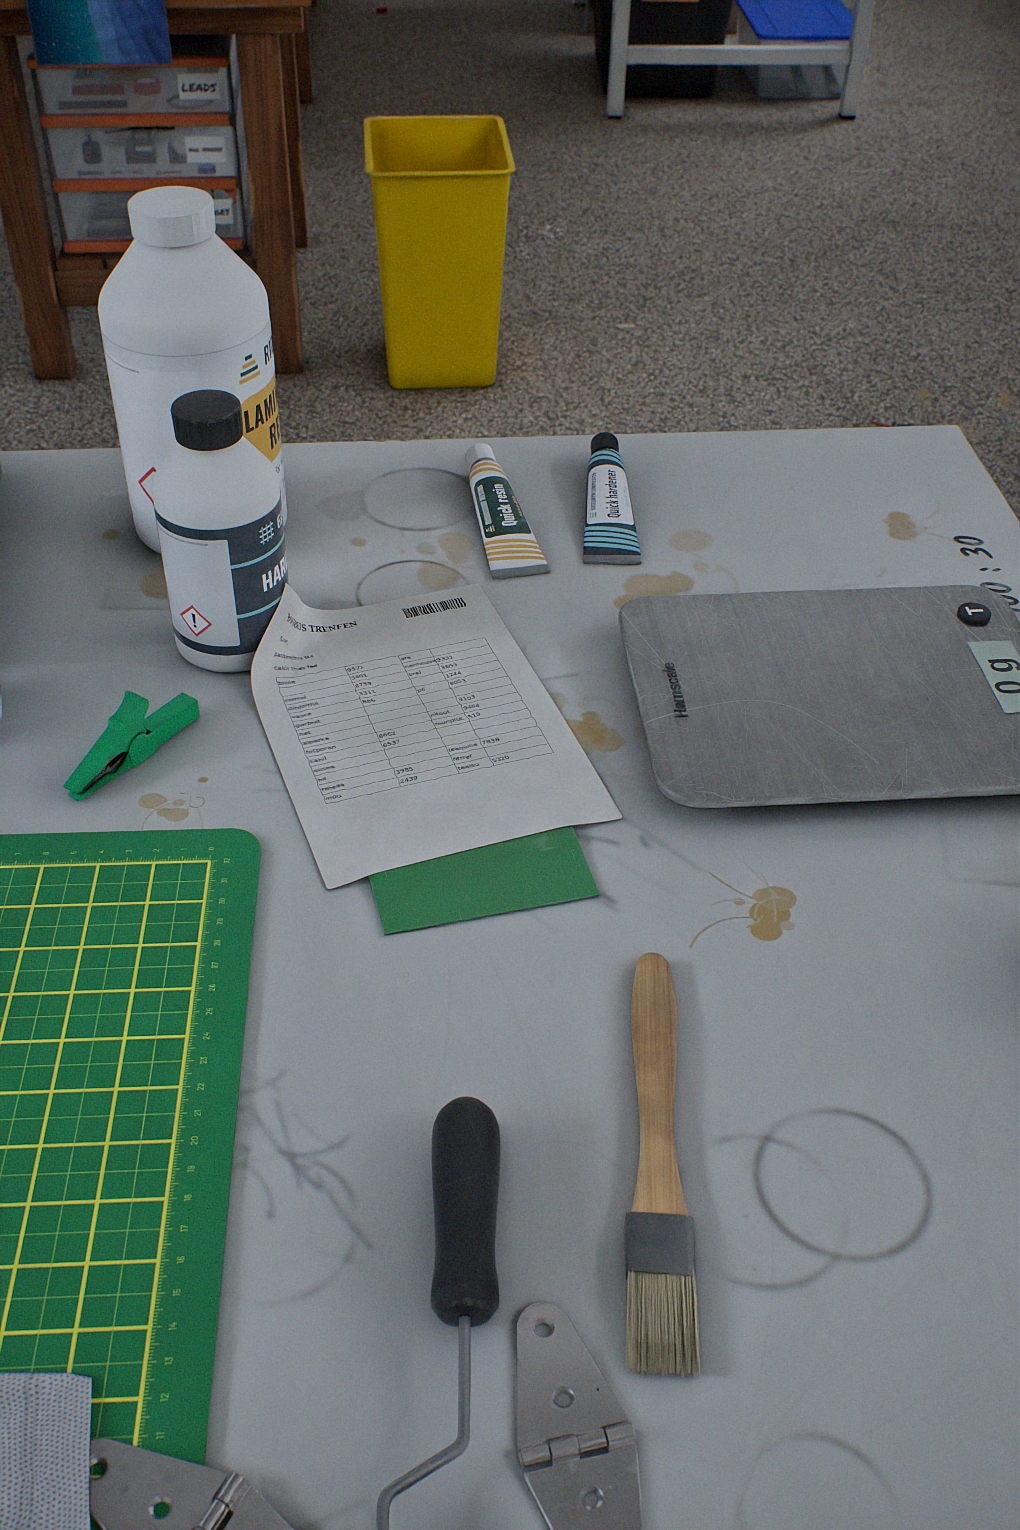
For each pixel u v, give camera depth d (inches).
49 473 37.64
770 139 155.54
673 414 110.58
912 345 119.75
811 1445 19.47
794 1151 22.85
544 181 145.69
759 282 128.51
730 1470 19.22
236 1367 20.16
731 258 132.28
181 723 29.97
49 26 92.77
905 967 25.68
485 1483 19.05
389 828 27.77
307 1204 22.05
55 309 109.71
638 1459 19.31
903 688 30.37
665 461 38.50
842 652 31.26
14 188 103.78
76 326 120.30
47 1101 23.20
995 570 34.89
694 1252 21.27
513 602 33.68
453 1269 20.24
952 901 26.87
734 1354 20.39
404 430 108.23
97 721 30.34
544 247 133.56
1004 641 31.60
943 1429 19.66
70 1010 24.55
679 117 160.34
